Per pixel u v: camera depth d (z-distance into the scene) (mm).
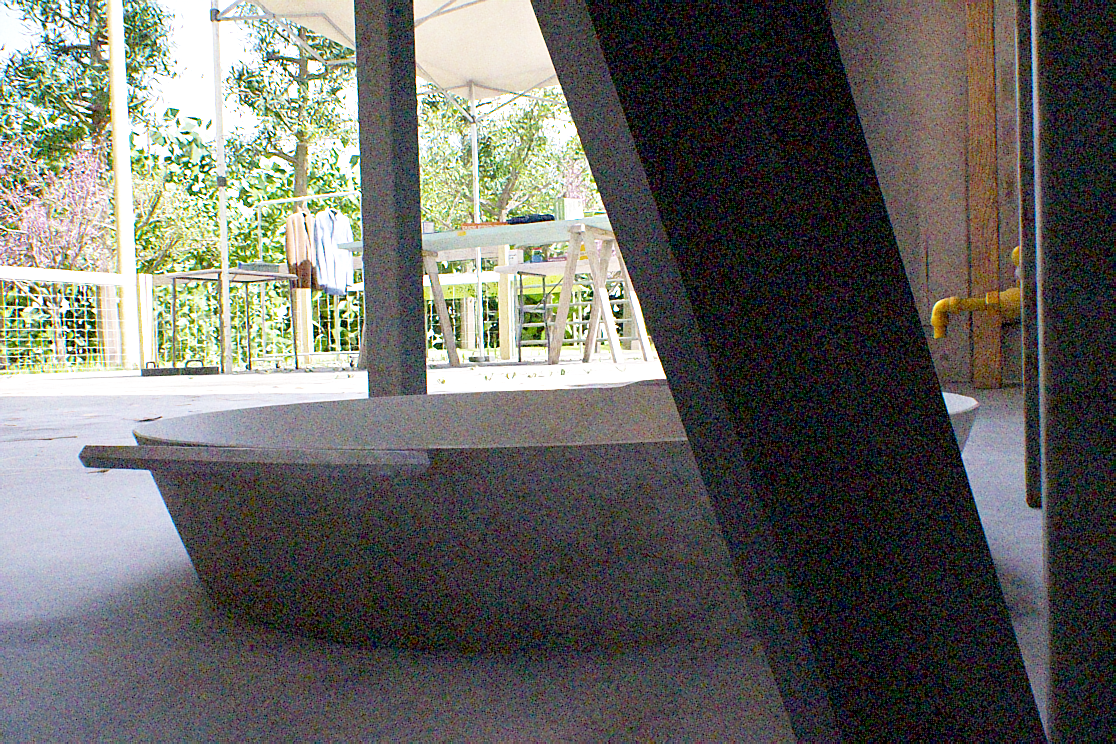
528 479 216
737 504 57
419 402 497
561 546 223
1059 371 151
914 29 1559
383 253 558
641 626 233
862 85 1600
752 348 51
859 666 55
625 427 506
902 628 53
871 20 1588
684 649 233
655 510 221
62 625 273
